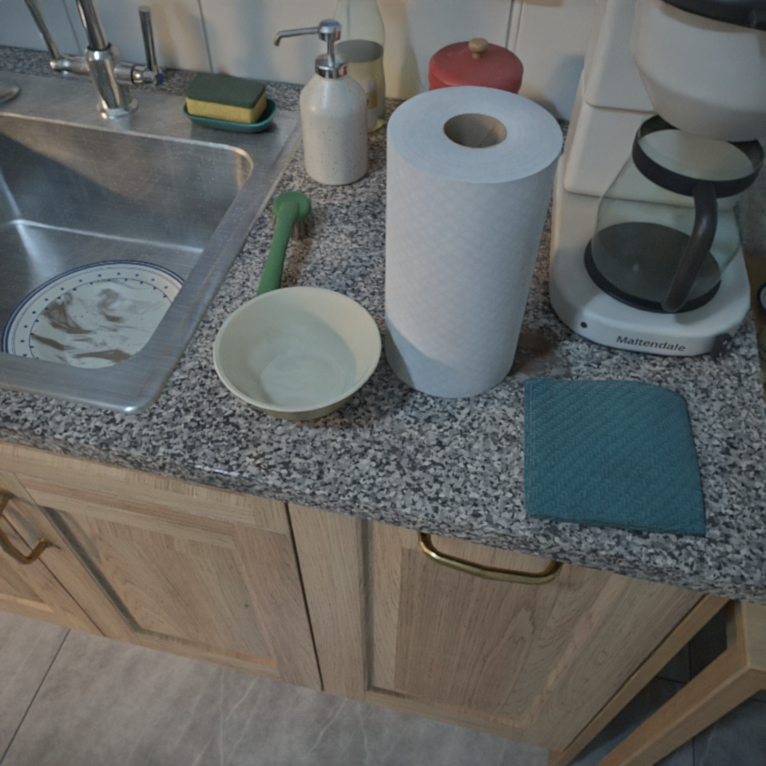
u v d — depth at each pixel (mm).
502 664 898
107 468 741
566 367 666
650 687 1346
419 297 558
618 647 773
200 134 903
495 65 765
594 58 653
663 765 1262
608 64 647
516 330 612
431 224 498
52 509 863
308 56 949
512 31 865
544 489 570
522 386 651
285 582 851
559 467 582
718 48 462
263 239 778
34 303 895
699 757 1271
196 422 620
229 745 1272
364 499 574
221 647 1152
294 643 1023
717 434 620
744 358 677
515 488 583
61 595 1106
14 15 1003
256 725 1294
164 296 911
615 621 726
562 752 1149
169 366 656
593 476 577
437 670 973
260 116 920
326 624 931
